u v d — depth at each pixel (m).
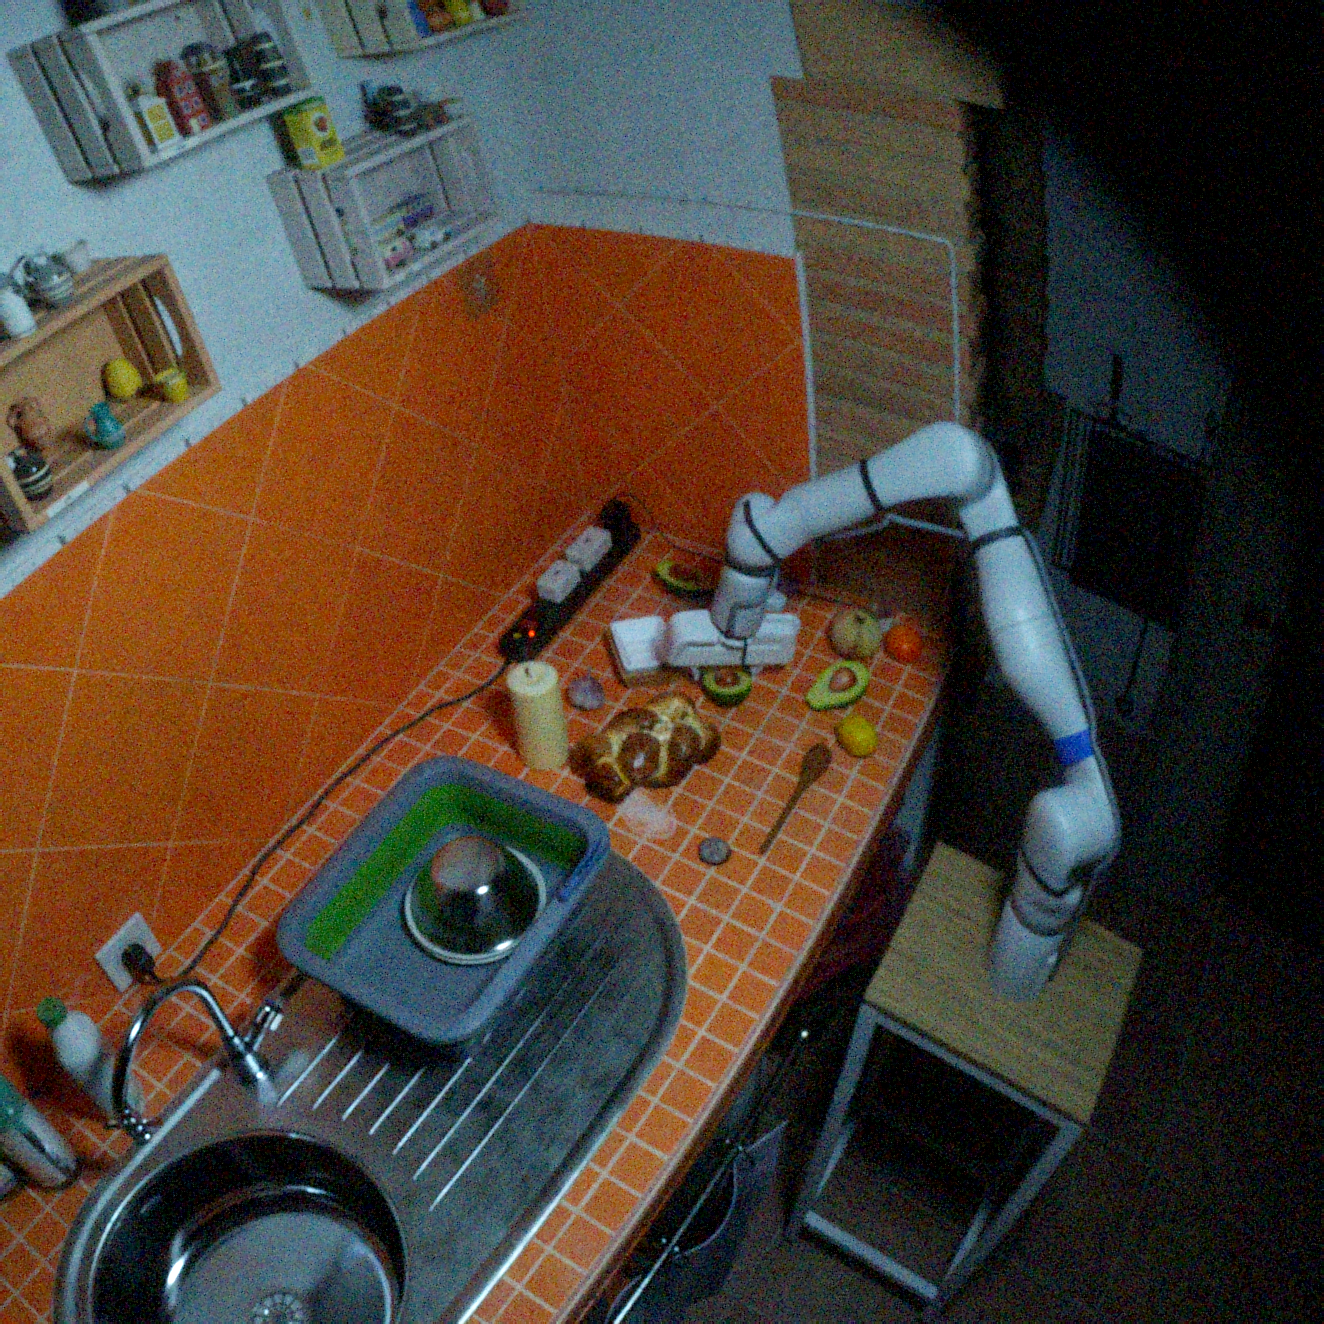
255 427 1.213
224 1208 1.428
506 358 1.459
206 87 0.818
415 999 1.326
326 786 1.608
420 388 1.367
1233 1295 1.311
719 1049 1.161
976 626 1.360
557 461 1.662
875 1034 1.987
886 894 1.622
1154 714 1.688
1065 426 1.655
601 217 1.255
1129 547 1.703
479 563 1.634
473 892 1.265
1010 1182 1.691
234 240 1.066
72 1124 1.417
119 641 1.230
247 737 1.449
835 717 1.354
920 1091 1.878
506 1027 1.284
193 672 1.330
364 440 1.343
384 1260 1.322
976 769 2.219
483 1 0.965
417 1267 1.154
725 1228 1.490
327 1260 1.351
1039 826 0.903
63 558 1.125
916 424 1.142
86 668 1.216
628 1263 1.936
